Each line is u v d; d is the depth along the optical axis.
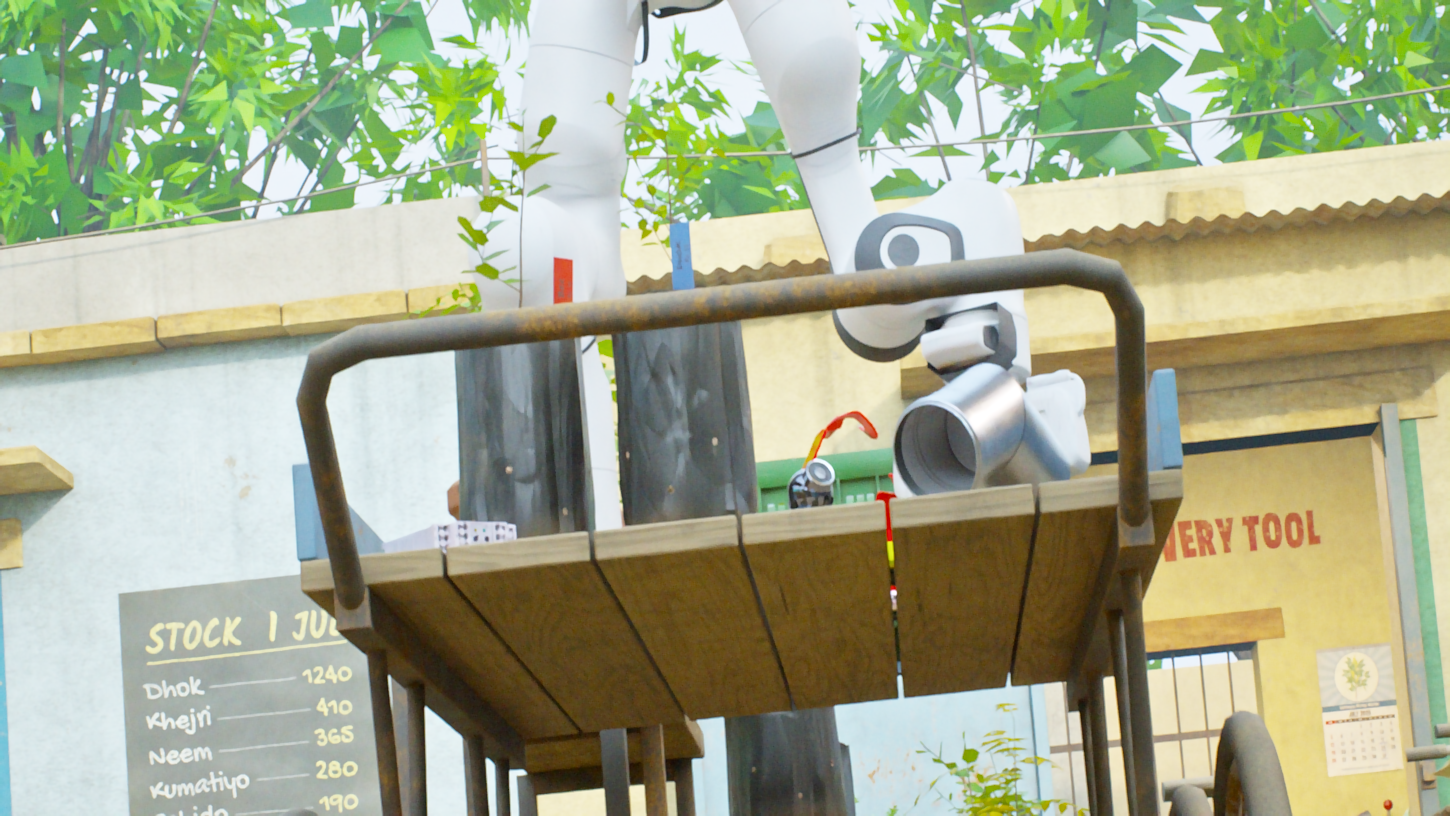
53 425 11.569
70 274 11.547
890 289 2.969
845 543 3.198
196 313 11.426
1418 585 11.273
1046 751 11.156
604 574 3.241
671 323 2.980
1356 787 14.894
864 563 3.319
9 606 11.490
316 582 3.172
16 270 11.558
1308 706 14.953
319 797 11.350
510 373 3.355
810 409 11.454
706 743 11.076
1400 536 11.250
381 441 11.508
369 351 2.985
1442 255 11.425
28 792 11.400
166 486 11.522
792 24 3.733
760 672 3.998
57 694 11.441
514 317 2.982
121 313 11.520
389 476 11.490
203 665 11.430
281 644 11.427
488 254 3.717
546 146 3.804
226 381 11.562
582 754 5.690
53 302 11.536
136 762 11.395
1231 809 3.461
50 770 11.406
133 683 11.433
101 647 11.456
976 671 4.177
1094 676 3.971
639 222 3.452
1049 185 11.522
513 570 3.167
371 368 11.545
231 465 11.521
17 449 11.083
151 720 11.413
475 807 4.005
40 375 11.596
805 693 4.222
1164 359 11.238
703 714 4.324
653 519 3.295
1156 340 10.955
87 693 11.437
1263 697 14.968
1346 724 14.931
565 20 3.803
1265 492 15.092
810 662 3.957
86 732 11.419
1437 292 11.409
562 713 4.194
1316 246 11.450
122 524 11.511
